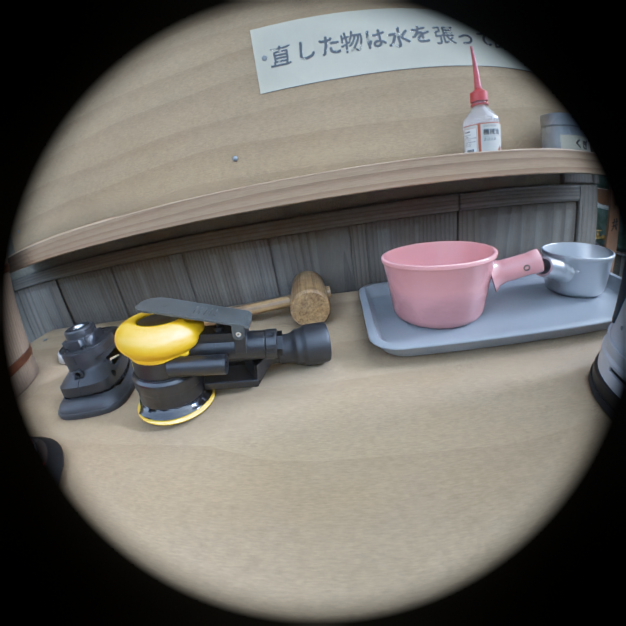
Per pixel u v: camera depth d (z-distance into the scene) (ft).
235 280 1.770
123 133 1.360
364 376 0.894
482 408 0.680
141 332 0.703
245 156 1.381
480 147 1.070
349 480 0.564
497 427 0.614
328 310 1.258
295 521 0.495
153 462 0.671
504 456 0.540
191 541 0.471
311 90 1.245
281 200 1.081
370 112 1.265
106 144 1.384
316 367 0.985
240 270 1.743
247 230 1.618
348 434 0.683
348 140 1.321
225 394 0.917
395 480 0.545
